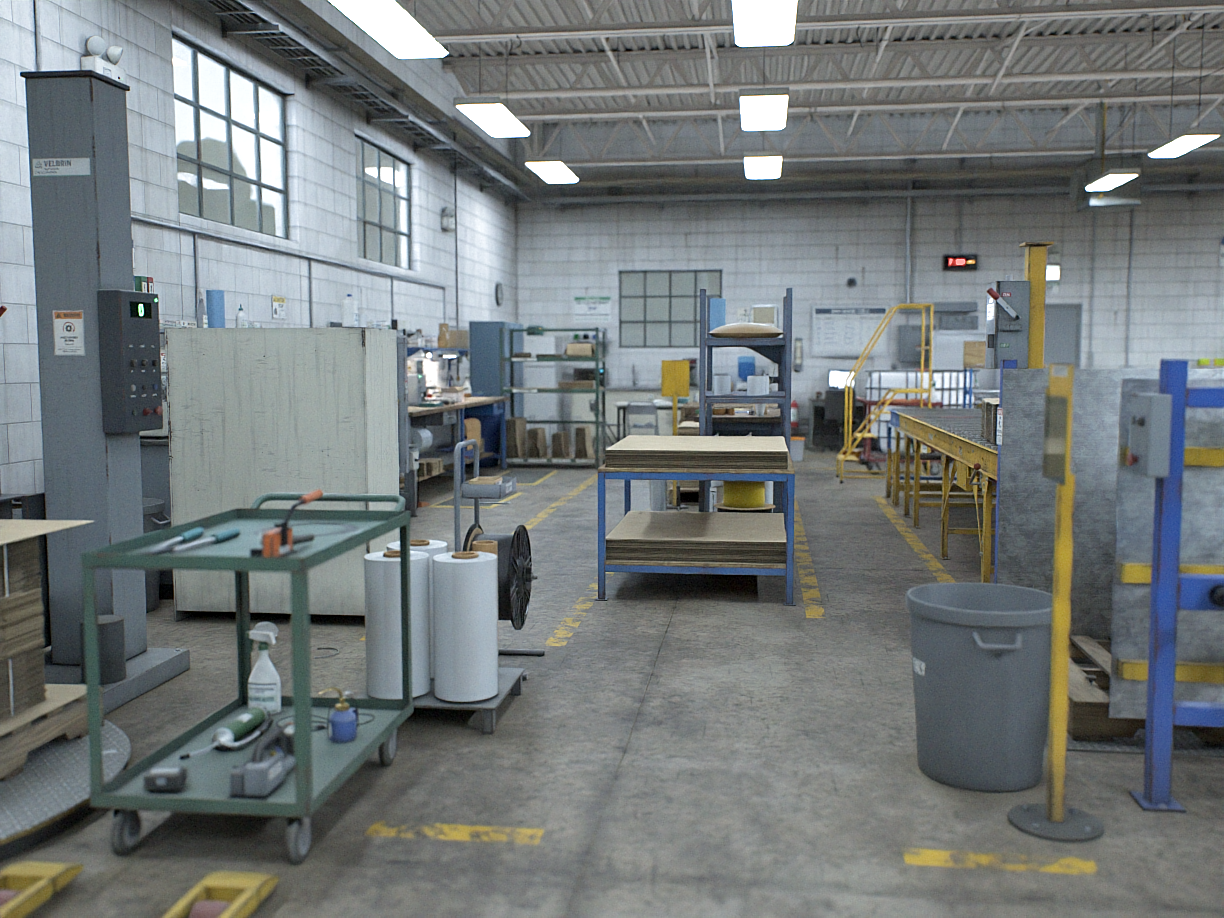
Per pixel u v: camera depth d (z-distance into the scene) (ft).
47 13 20.471
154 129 24.046
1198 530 12.348
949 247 56.509
